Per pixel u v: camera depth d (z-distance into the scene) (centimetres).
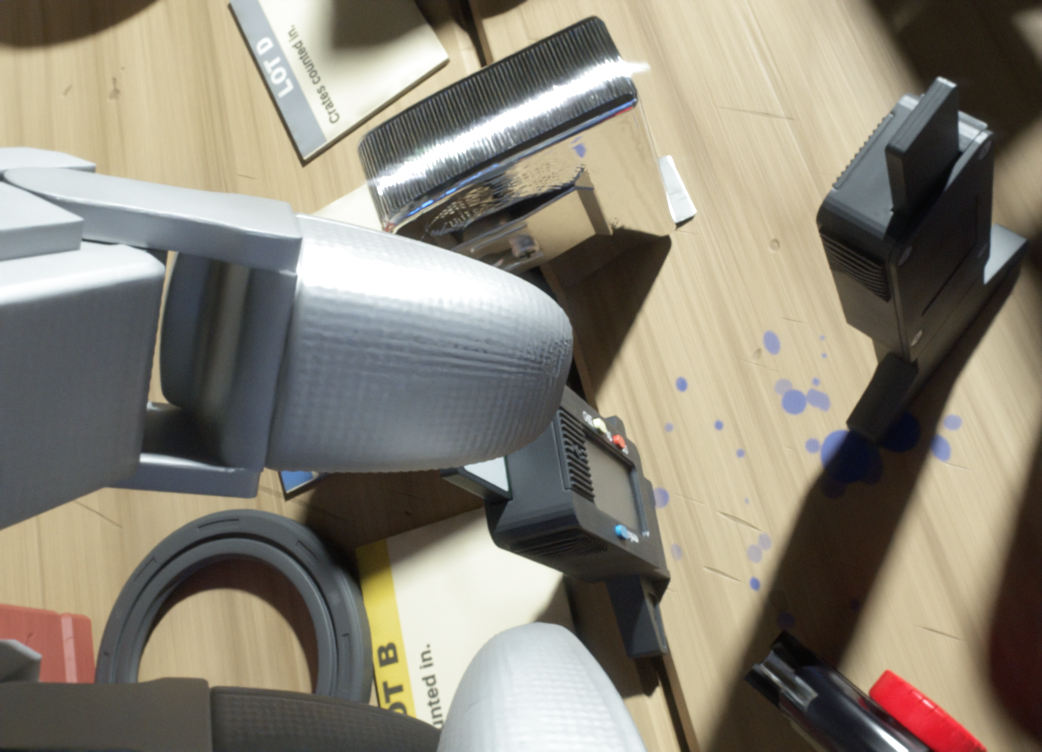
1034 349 24.4
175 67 37.5
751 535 25.5
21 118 39.8
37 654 12.3
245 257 9.5
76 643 30.8
